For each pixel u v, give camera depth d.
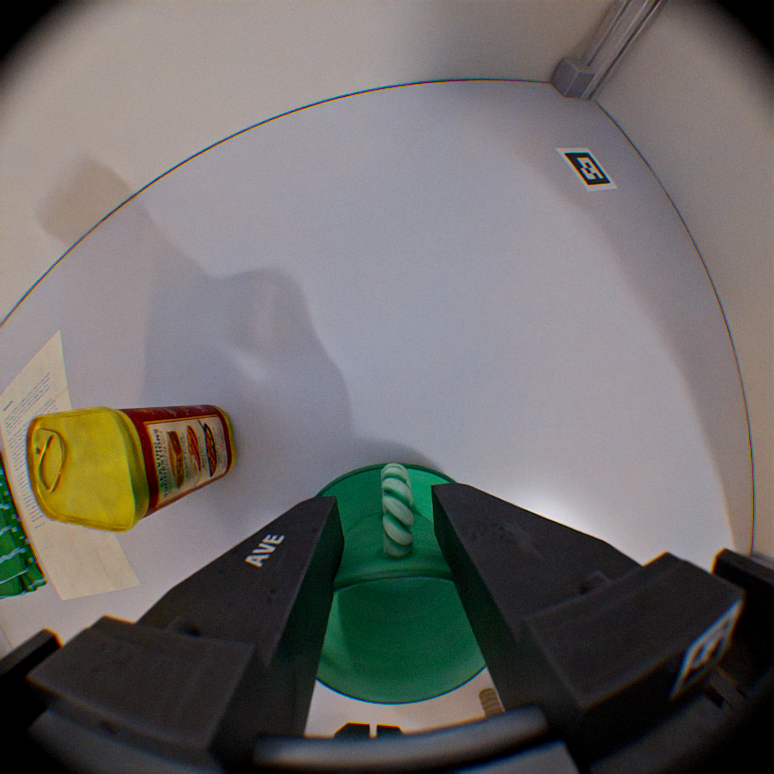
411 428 0.148
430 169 0.158
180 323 0.145
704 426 0.160
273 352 0.147
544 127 0.169
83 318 0.141
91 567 0.128
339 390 0.148
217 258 0.148
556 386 0.153
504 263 0.156
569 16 0.098
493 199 0.159
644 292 0.162
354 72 0.139
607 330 0.157
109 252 0.145
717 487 0.158
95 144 0.091
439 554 0.078
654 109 0.131
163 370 0.143
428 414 0.149
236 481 0.142
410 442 0.148
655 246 0.167
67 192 0.103
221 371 0.145
